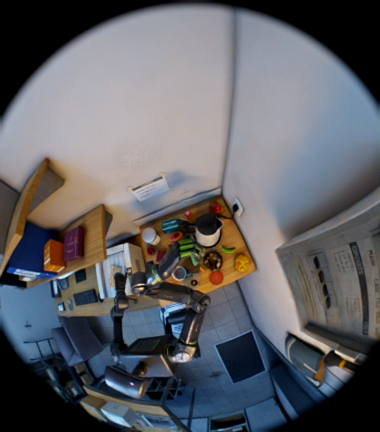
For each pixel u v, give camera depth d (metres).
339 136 0.089
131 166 0.449
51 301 1.149
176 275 0.715
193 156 0.529
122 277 0.645
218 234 0.667
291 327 0.392
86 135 0.245
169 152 0.465
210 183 0.770
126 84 0.174
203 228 0.596
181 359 0.358
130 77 0.160
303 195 0.245
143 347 0.434
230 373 0.925
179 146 0.454
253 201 0.520
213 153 0.549
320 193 0.190
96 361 0.978
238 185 0.601
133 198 0.627
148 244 0.825
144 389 0.169
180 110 0.313
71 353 0.602
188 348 0.394
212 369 0.995
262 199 0.447
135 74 0.157
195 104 0.305
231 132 0.435
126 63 0.117
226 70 0.198
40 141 0.143
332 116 0.079
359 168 0.076
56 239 0.501
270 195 0.389
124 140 0.336
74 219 0.526
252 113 0.272
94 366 0.910
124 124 0.285
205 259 0.726
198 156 0.539
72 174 0.325
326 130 0.108
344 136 0.079
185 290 0.433
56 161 0.239
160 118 0.318
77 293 0.840
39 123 0.100
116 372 0.192
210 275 0.713
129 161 0.423
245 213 0.645
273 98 0.173
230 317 1.301
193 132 0.413
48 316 0.897
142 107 0.260
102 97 0.174
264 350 1.019
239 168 0.520
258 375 0.827
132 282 0.318
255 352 1.029
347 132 0.069
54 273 0.399
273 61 0.089
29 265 0.246
